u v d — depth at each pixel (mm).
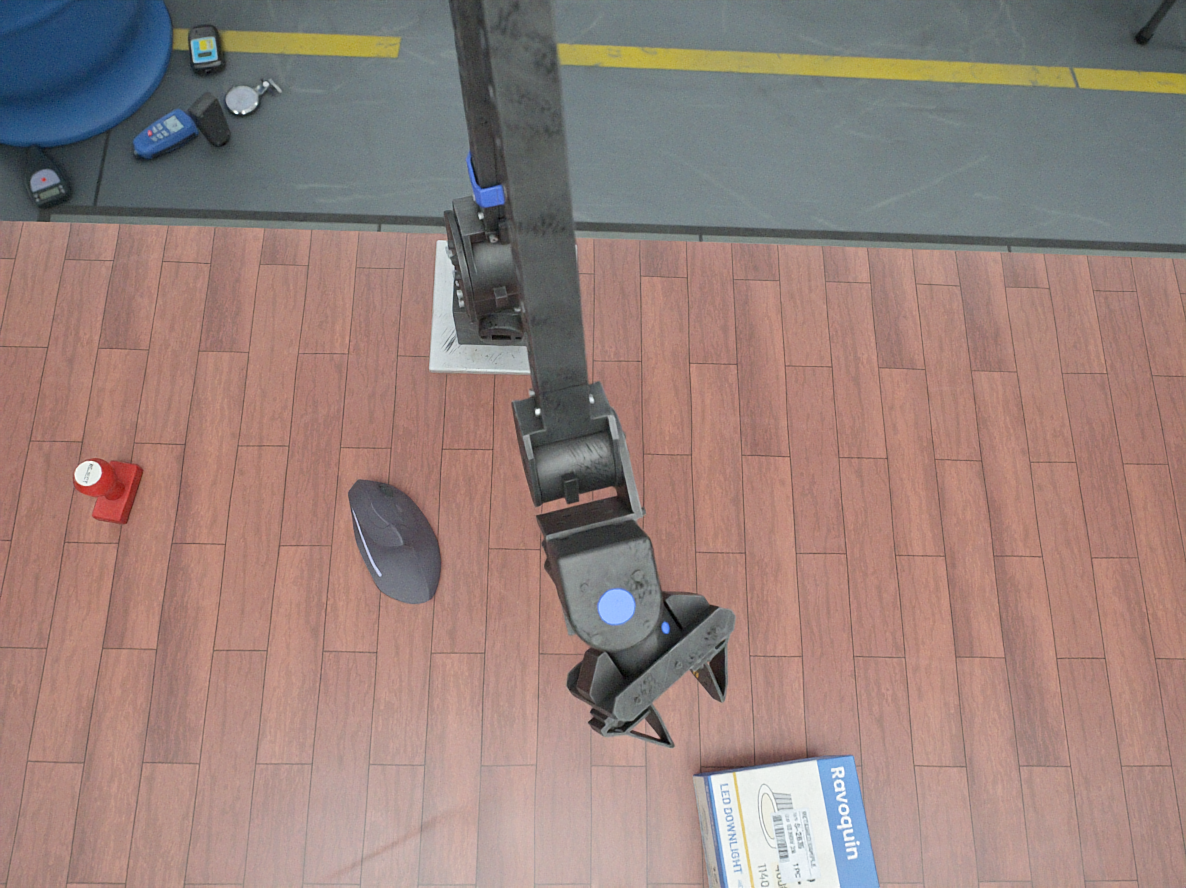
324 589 825
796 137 1890
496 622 824
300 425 868
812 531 862
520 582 836
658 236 1806
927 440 894
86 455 850
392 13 1931
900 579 853
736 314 923
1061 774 809
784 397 900
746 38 1957
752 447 884
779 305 929
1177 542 876
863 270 945
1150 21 1963
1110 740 819
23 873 748
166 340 887
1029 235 1850
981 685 828
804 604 842
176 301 899
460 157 1838
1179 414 915
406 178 1819
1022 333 933
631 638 605
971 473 887
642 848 775
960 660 834
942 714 819
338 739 789
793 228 1828
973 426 901
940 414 903
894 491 878
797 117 1905
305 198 1795
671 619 691
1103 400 916
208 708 791
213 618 813
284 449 861
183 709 790
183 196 1784
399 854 765
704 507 864
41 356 876
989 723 819
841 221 1838
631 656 672
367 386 883
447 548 841
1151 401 918
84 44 1643
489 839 772
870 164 1880
